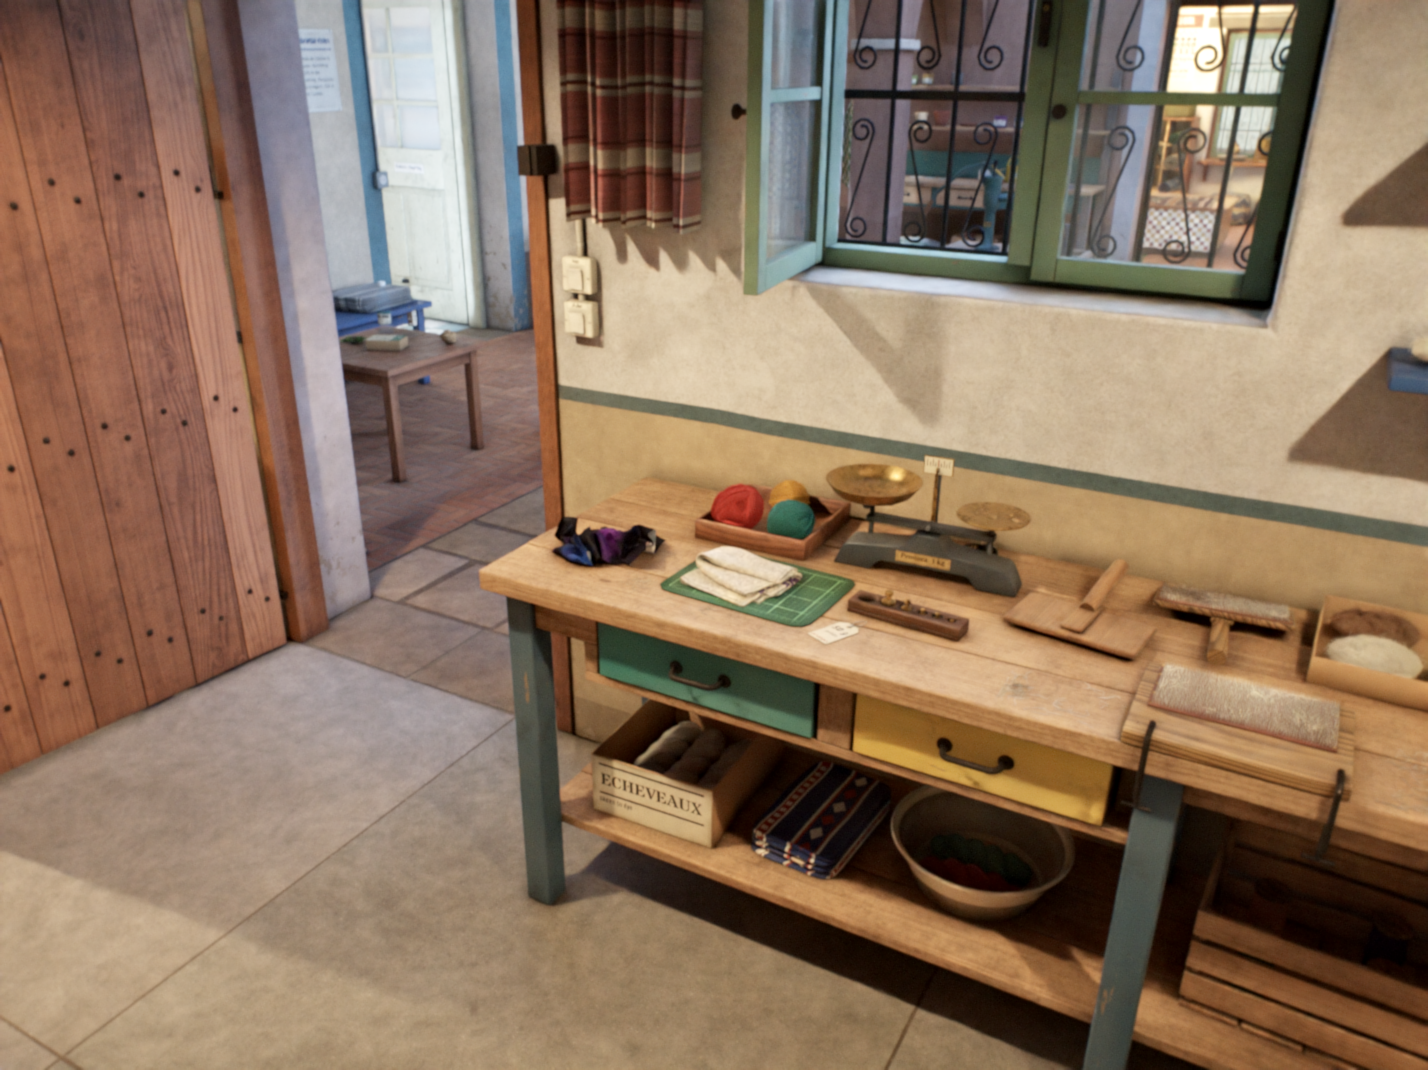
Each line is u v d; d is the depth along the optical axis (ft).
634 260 7.679
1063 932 6.543
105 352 8.882
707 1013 6.800
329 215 19.094
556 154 7.693
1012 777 5.502
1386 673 5.293
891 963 7.188
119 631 9.525
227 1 9.011
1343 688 5.417
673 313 7.674
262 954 7.229
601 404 8.250
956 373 6.828
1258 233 6.180
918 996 6.934
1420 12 5.139
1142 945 5.453
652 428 8.097
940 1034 6.663
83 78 8.283
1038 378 6.592
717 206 7.230
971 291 6.770
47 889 7.789
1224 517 6.345
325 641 11.149
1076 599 6.354
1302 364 5.879
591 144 7.079
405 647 11.046
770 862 7.104
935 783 5.764
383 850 8.192
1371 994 5.433
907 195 28.868
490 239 23.588
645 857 8.136
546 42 7.432
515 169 23.082
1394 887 6.149
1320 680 5.461
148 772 9.080
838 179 7.521
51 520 8.829
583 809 7.598
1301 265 5.723
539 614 6.764
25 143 8.057
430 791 8.860
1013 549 7.042
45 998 6.883
